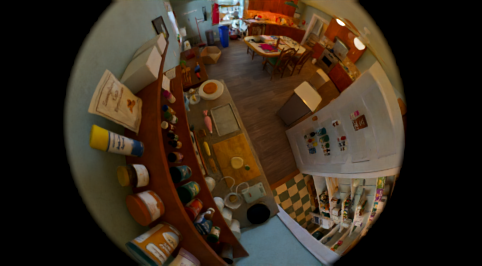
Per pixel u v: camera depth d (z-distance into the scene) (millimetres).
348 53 1329
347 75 1748
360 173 347
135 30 246
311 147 1227
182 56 1612
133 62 265
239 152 933
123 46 194
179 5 1233
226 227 356
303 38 3155
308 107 1176
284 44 1947
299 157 1576
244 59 2703
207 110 1040
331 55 2011
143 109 280
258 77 2438
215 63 2610
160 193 189
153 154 228
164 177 208
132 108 217
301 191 1498
